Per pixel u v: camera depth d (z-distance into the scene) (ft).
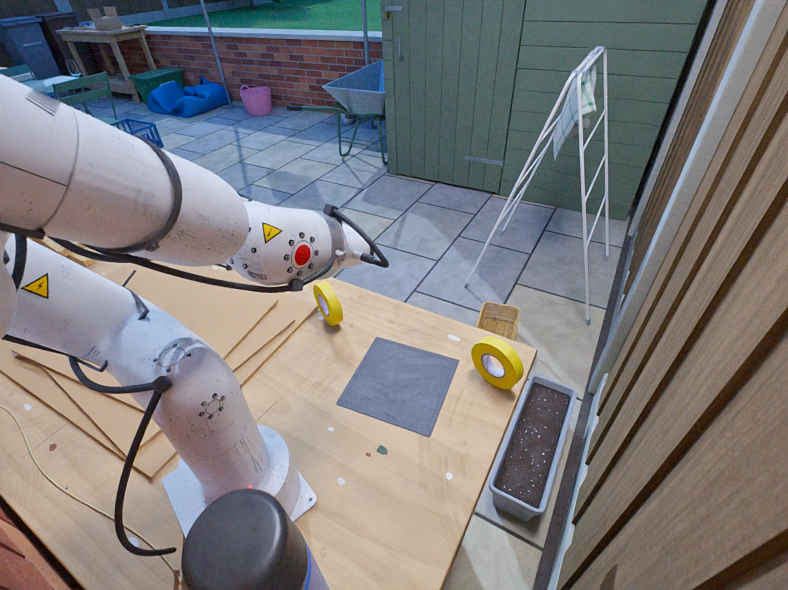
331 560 1.568
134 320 1.299
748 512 1.063
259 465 1.507
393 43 8.955
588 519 3.033
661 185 5.890
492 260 7.761
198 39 16.800
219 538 0.850
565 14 7.083
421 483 1.779
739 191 2.180
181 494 1.546
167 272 1.097
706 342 1.938
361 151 12.426
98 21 16.615
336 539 1.624
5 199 0.669
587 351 5.927
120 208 0.804
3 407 2.199
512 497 3.939
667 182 5.529
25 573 1.317
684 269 2.717
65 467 1.920
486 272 7.485
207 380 1.164
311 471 1.846
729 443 1.377
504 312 6.326
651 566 1.571
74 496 1.803
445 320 2.554
